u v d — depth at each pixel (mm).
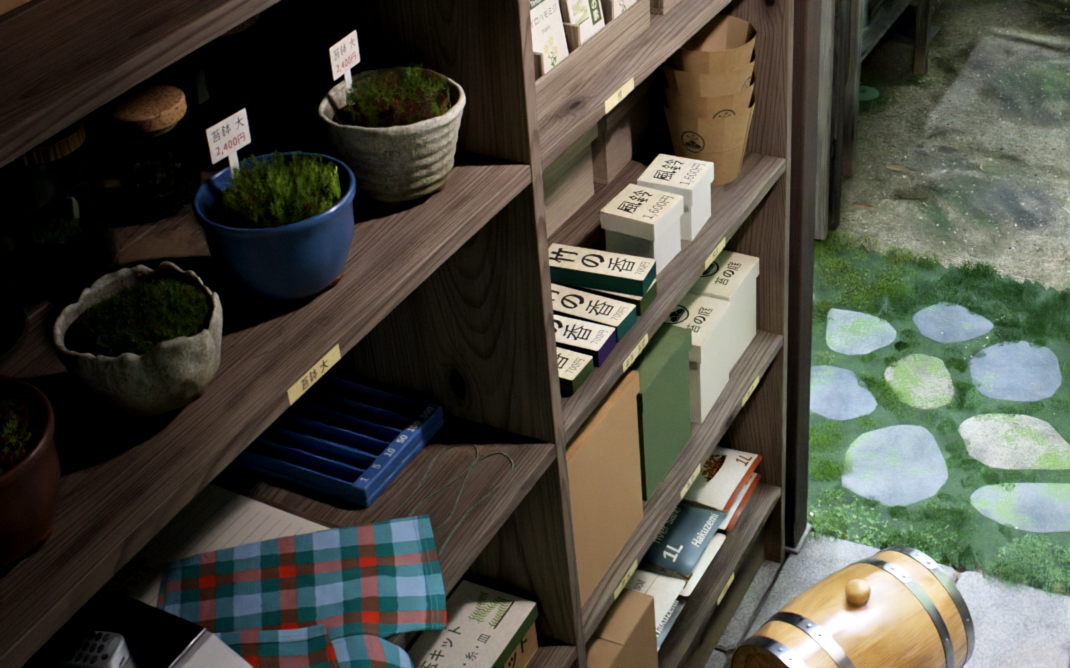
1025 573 2827
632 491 2076
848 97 4084
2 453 948
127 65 940
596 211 2211
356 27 1529
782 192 2413
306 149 1553
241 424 1143
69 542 1011
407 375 1764
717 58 2158
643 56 1788
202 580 1490
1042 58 5004
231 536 1555
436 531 1590
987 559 2868
